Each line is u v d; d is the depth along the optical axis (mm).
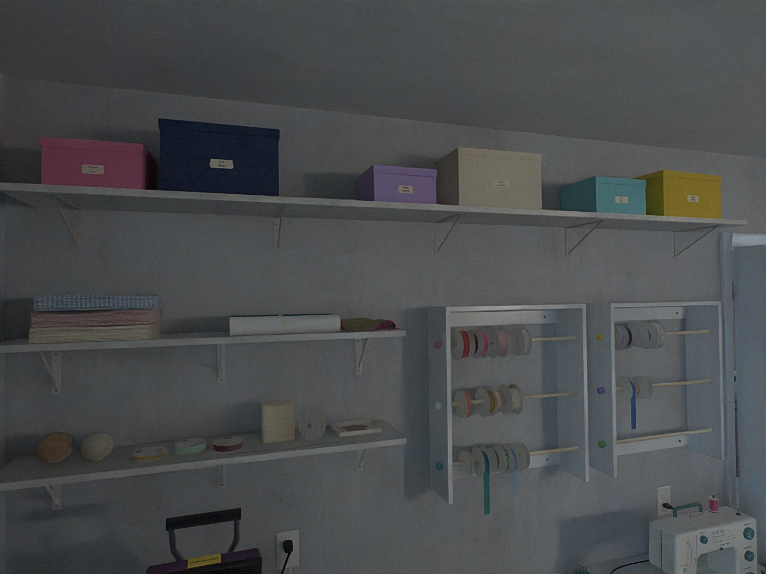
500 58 1245
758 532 2045
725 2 1015
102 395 1367
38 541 1313
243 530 1479
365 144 1621
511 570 1769
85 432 1352
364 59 1241
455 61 1258
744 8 1038
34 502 1312
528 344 1639
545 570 1814
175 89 1405
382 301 1631
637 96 1498
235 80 1352
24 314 1312
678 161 2053
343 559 1575
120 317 1209
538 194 1583
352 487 1588
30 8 1005
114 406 1375
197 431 1443
